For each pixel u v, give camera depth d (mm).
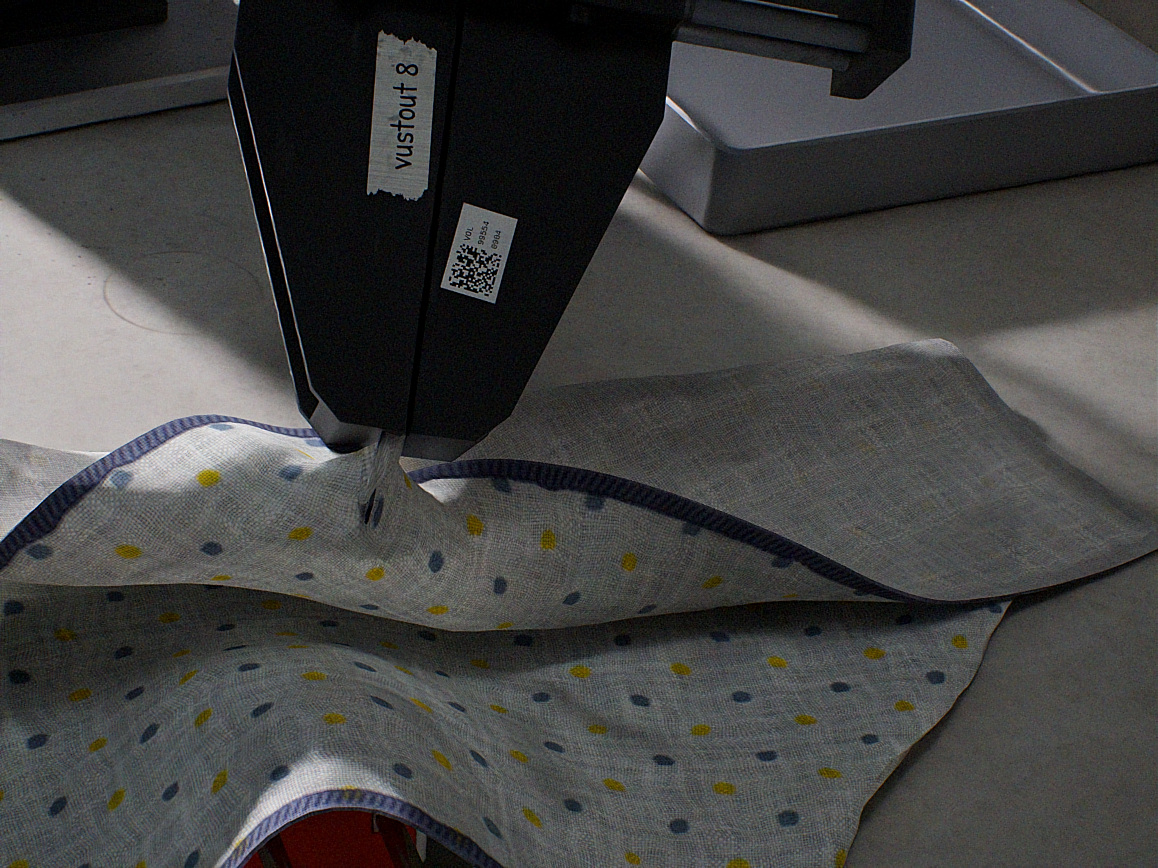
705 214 524
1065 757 389
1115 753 392
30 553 334
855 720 379
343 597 356
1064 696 403
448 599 359
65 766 350
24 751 356
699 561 385
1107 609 426
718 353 485
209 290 481
